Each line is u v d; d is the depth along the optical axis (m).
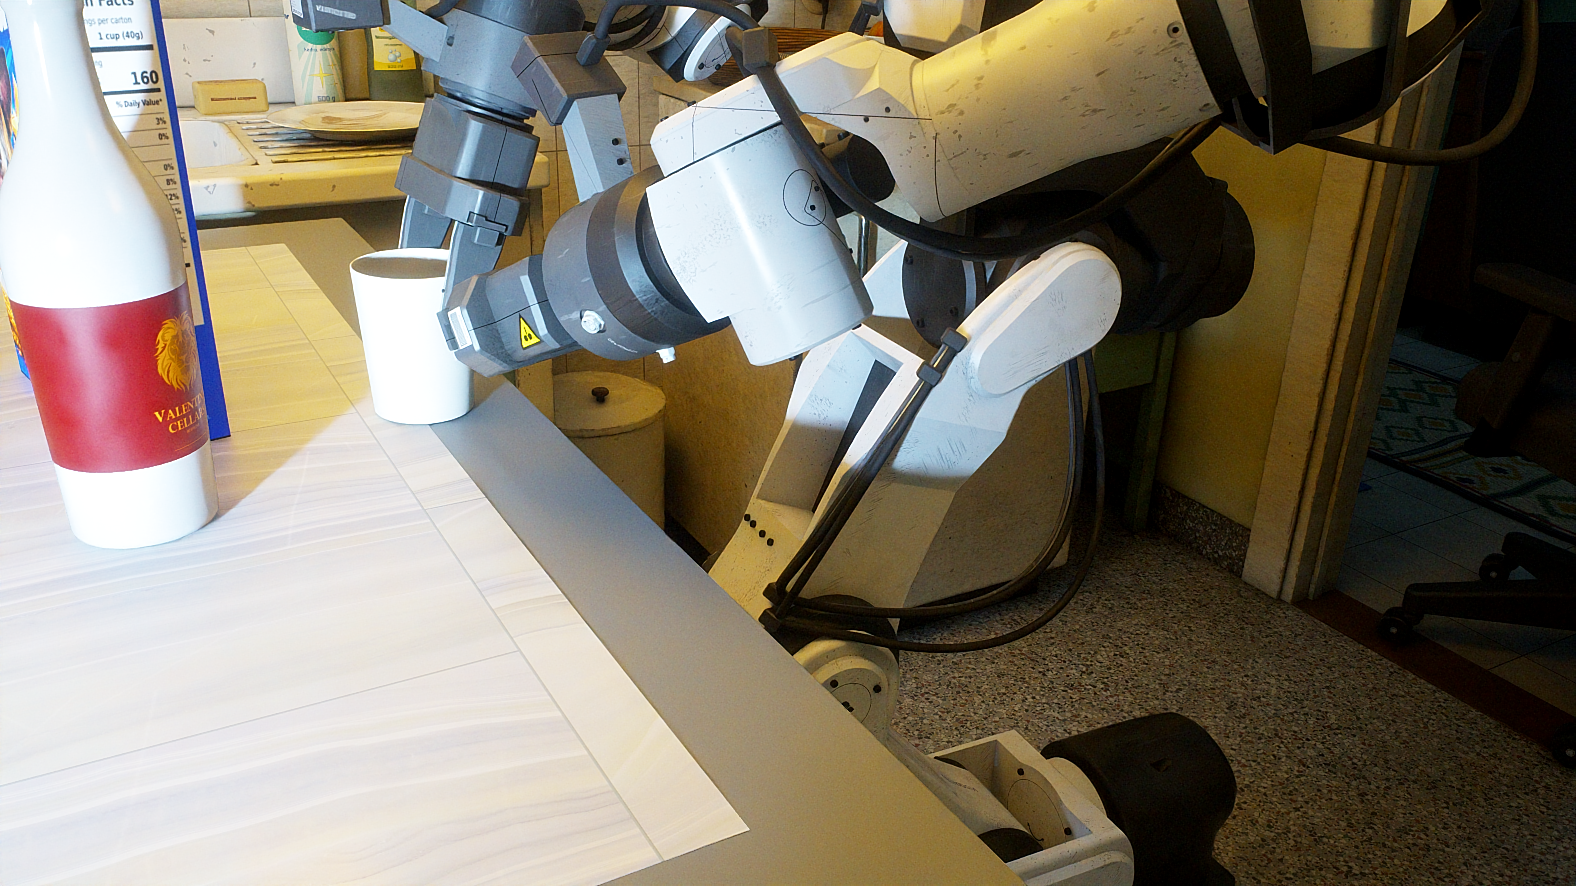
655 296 0.600
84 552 0.654
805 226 0.559
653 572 0.652
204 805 0.476
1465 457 2.895
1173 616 2.209
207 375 0.775
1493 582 2.076
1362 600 2.279
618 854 0.457
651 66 2.110
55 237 0.584
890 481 0.950
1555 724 1.935
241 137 1.604
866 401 1.013
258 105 1.748
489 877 0.445
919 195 0.526
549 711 0.537
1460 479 2.773
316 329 0.998
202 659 0.566
